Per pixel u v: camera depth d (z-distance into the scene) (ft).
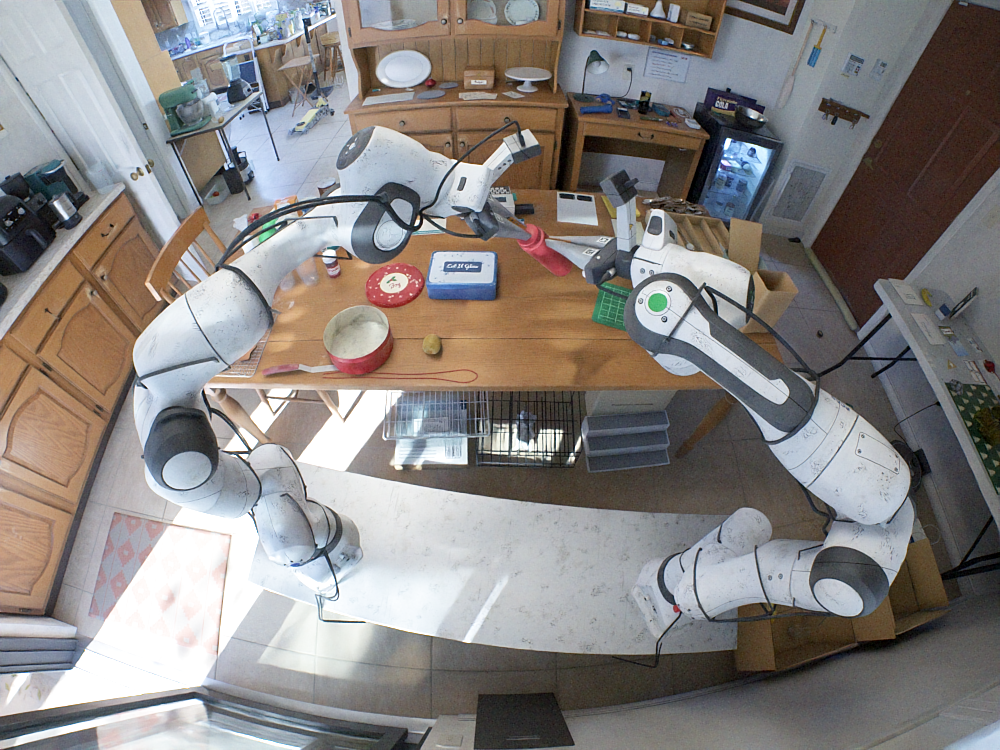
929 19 3.852
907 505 1.128
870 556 1.043
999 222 3.617
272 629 4.174
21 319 3.515
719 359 1.343
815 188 7.689
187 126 7.473
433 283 3.816
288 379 3.450
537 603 3.012
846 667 2.983
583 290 4.096
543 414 6.090
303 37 14.157
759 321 1.343
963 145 3.959
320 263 4.304
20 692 2.928
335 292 4.045
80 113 4.118
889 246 6.043
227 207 9.409
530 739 2.770
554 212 4.845
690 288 1.437
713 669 3.972
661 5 5.478
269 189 9.775
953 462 4.591
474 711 3.798
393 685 3.935
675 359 1.601
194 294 1.286
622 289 4.114
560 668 4.118
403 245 1.721
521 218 4.753
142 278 6.069
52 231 4.103
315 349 3.638
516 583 3.107
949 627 2.888
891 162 5.569
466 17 5.467
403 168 1.553
